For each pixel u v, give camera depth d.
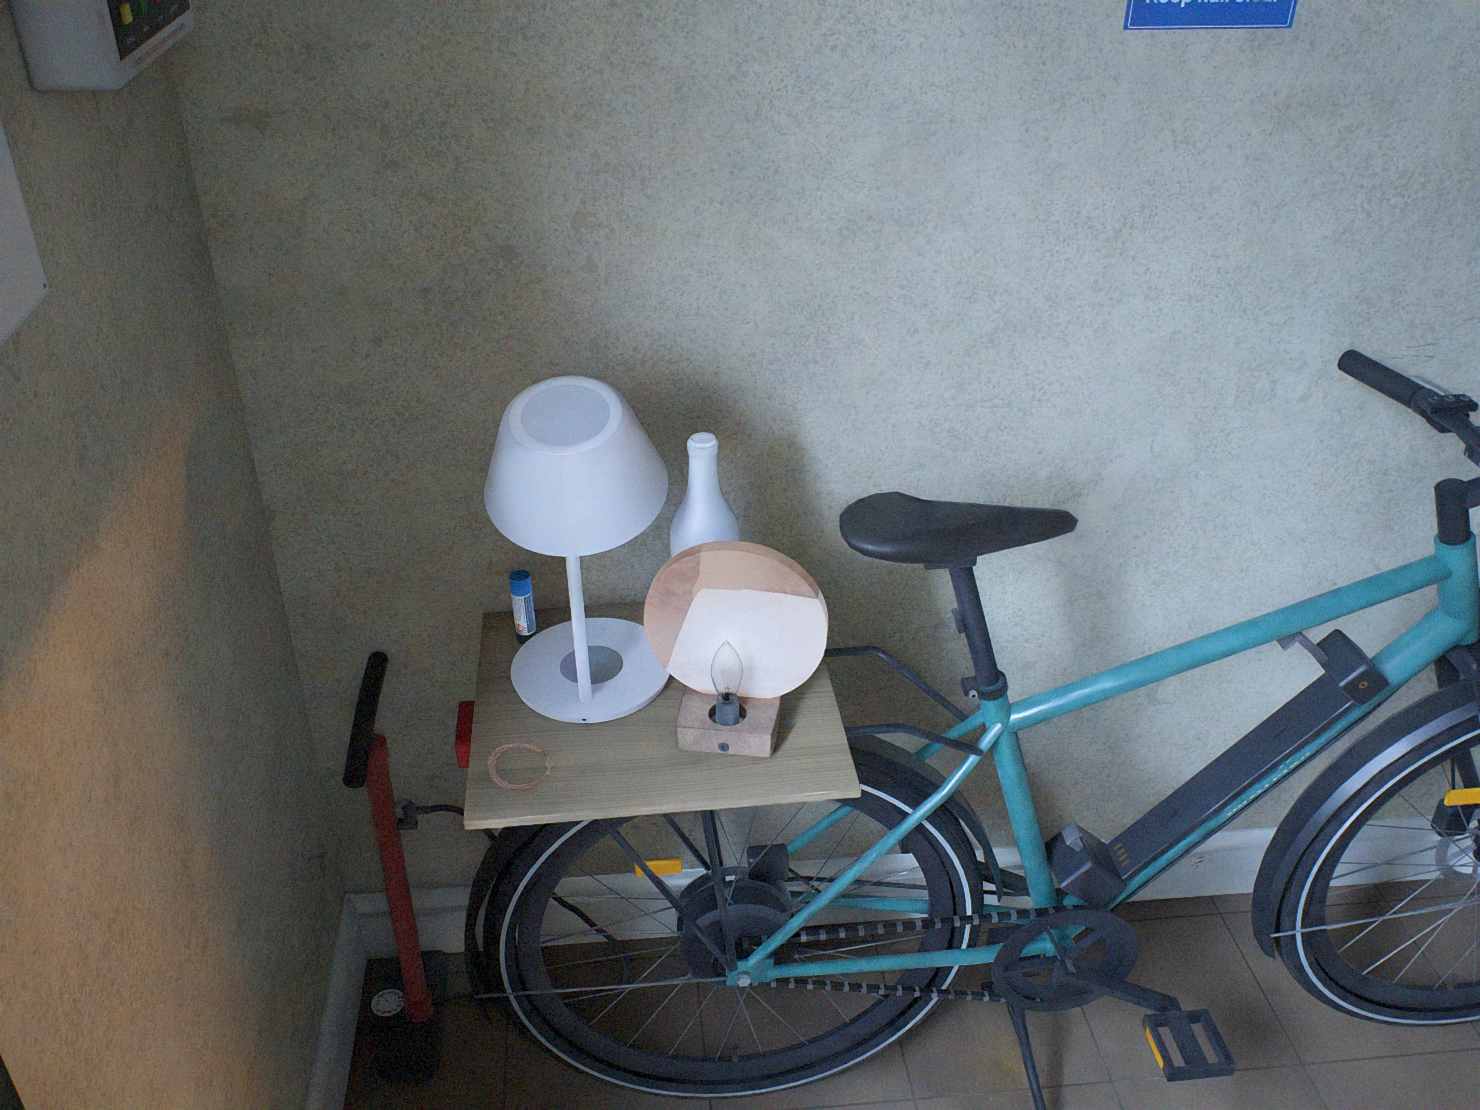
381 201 1.503
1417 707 1.682
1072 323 1.679
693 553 1.367
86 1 1.013
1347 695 1.591
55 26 1.020
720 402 1.686
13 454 0.983
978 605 1.492
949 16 1.460
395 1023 2.006
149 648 1.252
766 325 1.635
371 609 1.798
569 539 1.344
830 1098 1.929
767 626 1.401
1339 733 1.651
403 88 1.440
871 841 2.140
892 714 1.999
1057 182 1.576
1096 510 1.837
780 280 1.606
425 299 1.571
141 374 1.266
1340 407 1.789
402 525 1.733
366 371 1.612
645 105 1.477
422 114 1.457
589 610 1.665
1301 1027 2.043
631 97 1.471
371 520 1.724
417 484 1.703
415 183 1.496
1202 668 2.016
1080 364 1.711
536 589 1.809
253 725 1.598
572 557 1.374
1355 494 1.870
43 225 1.057
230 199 1.484
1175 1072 1.708
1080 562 1.883
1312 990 1.924
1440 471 1.864
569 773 1.407
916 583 1.872
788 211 1.560
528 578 1.560
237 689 1.538
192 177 1.460
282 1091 1.649
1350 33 1.518
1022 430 1.755
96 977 1.089
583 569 1.800
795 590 1.370
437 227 1.526
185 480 1.384
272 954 1.633
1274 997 2.091
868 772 1.602
